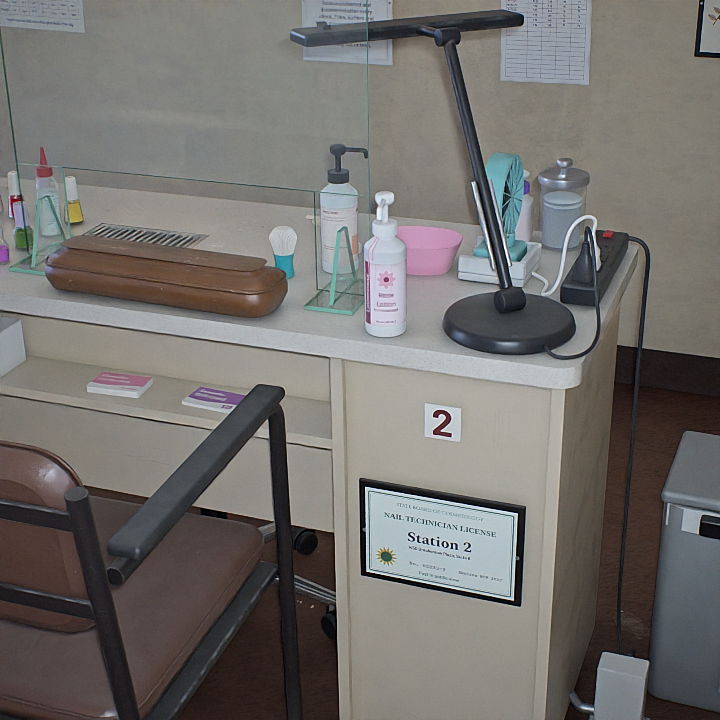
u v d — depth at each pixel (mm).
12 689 1479
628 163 3003
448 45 1639
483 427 1652
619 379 3230
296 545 2510
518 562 1694
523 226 1933
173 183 3469
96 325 1939
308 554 2528
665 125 2936
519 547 1683
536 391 1603
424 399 1666
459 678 1835
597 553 2114
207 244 1967
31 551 1291
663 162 2972
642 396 3156
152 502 1402
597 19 2894
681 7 2818
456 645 1813
